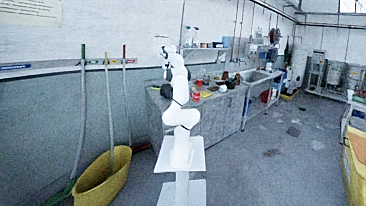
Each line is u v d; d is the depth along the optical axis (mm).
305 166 1382
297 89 3924
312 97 3675
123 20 1244
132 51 1349
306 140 1869
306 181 1209
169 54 1126
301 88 4434
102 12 1082
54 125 937
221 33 2307
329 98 3586
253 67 3150
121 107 1276
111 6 1136
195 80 1890
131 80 1359
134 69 1379
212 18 2127
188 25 1839
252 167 1374
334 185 1207
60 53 900
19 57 811
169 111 786
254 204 995
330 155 1543
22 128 869
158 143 1234
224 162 1426
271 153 1617
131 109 1363
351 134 1250
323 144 1751
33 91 858
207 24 2072
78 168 1003
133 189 1005
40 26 832
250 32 2914
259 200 1024
